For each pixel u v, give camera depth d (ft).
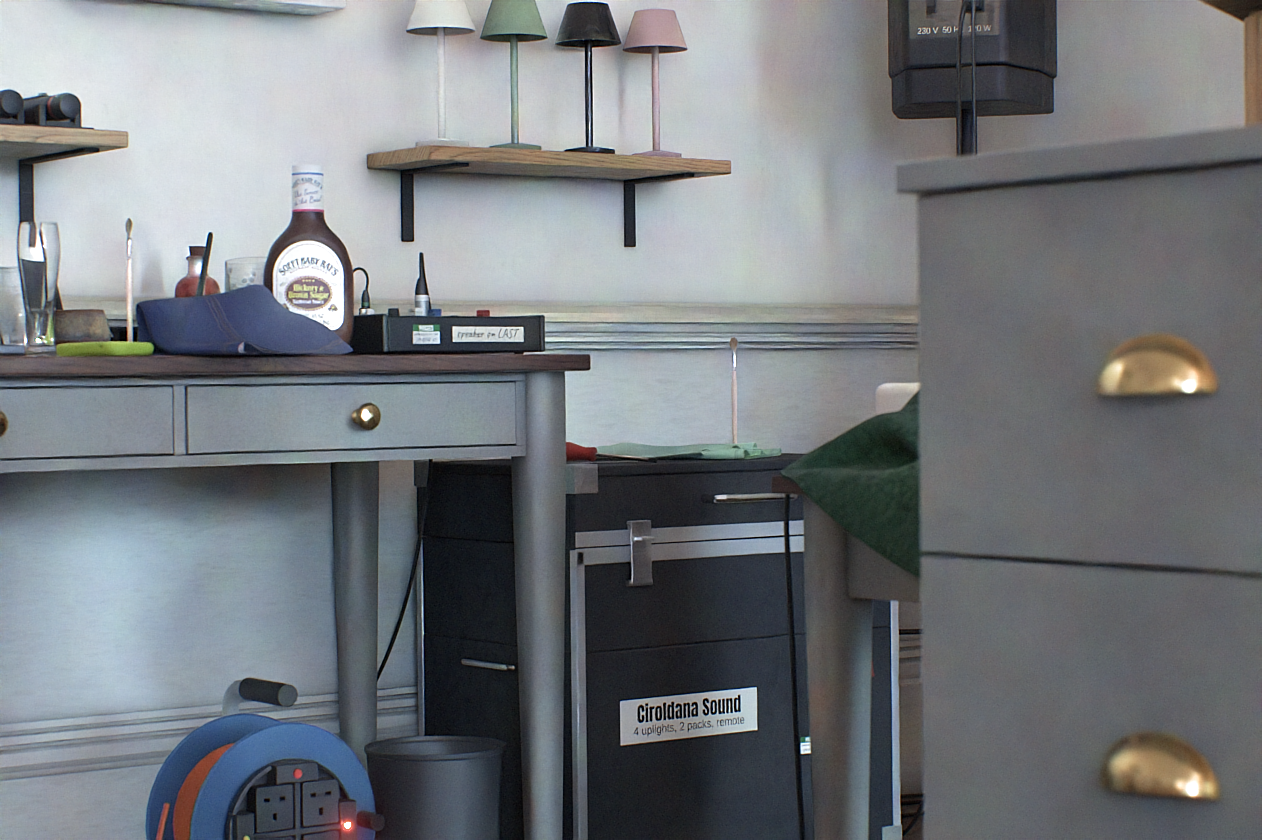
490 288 13.331
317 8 12.469
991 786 6.088
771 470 12.190
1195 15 13.878
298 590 12.672
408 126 13.037
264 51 12.553
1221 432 5.519
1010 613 6.028
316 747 11.019
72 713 11.972
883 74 14.929
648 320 13.792
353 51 12.847
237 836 10.688
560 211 13.590
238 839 10.688
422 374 10.887
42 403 9.874
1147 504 5.688
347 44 12.827
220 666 12.422
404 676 13.032
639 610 11.727
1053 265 5.901
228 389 10.341
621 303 13.802
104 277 12.060
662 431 13.991
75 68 11.972
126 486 12.129
